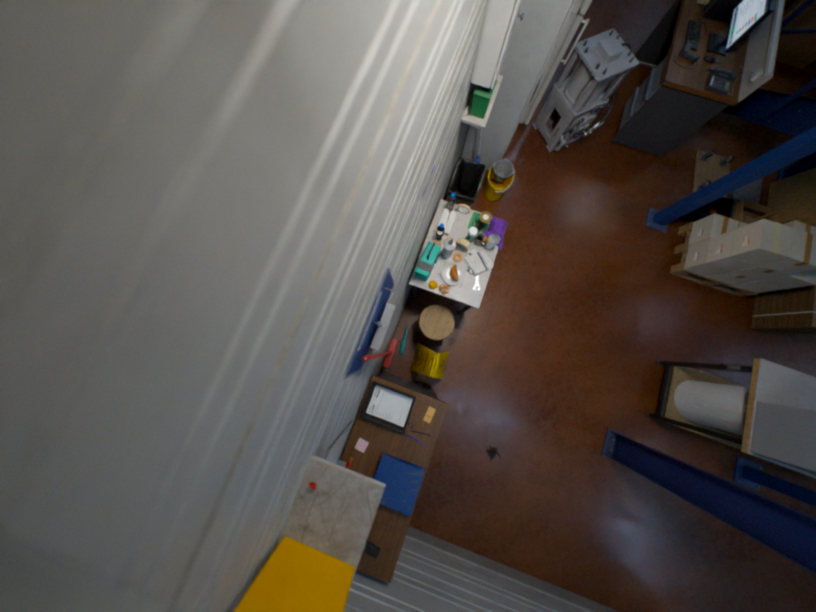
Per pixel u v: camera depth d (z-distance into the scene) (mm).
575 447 2549
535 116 3171
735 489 1612
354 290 772
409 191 1035
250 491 549
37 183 144
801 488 2141
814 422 1538
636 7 3459
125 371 218
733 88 2364
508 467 2516
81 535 230
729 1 2356
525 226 2932
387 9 414
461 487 2485
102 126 159
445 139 1453
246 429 444
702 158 3061
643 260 2873
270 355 435
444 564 2132
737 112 2687
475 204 2973
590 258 2873
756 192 3004
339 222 527
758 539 1425
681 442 2563
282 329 444
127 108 165
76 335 178
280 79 265
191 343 272
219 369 335
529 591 2177
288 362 511
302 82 295
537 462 2525
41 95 131
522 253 2878
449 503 2461
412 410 1887
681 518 2451
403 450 1842
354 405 1633
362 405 1890
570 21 2132
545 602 2123
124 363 215
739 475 2505
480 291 2036
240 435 431
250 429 463
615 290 2814
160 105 179
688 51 2380
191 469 342
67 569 108
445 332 2261
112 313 197
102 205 168
